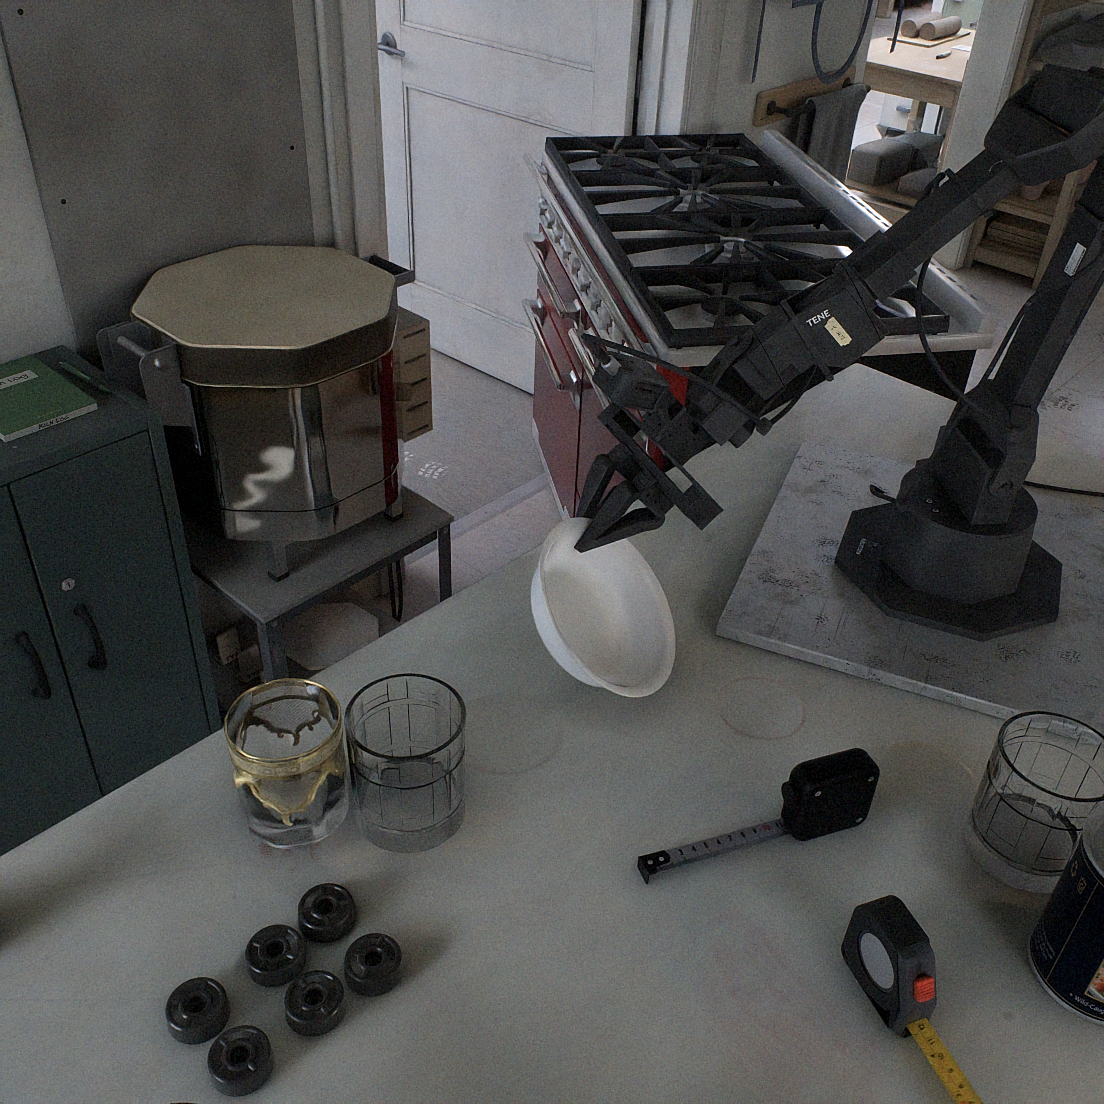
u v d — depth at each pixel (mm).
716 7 2679
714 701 930
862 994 717
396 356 1884
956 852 812
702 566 1082
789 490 1173
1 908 744
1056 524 1140
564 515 2782
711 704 927
